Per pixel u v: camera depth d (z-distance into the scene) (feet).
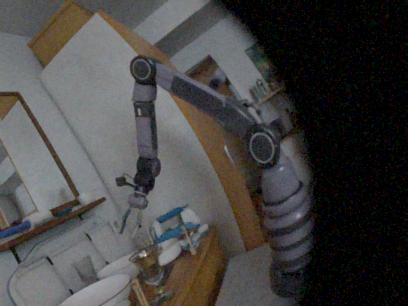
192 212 3.012
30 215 2.948
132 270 2.737
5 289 2.739
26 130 3.810
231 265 2.252
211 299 2.223
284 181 1.052
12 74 4.303
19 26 4.855
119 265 3.256
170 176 3.421
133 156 3.787
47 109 4.386
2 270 2.809
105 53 3.472
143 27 6.032
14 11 4.302
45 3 4.335
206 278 2.282
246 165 11.490
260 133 1.131
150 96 1.920
